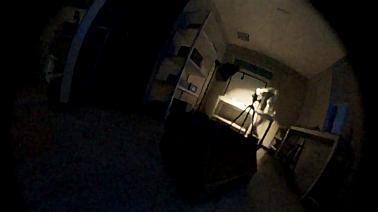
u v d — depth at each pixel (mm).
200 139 421
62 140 343
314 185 523
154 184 454
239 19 1443
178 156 540
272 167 1354
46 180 140
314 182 538
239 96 2953
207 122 885
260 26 1312
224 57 2997
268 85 2459
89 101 986
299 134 1587
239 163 848
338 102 544
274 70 2304
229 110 3239
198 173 400
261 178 883
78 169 297
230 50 2844
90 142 475
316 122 1230
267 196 619
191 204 410
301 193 694
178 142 559
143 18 2254
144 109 1559
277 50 1742
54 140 298
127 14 1929
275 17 775
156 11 1864
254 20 1229
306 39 673
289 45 1246
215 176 682
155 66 1323
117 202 290
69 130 436
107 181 344
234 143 923
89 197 238
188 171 454
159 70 1424
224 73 2074
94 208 217
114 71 1988
